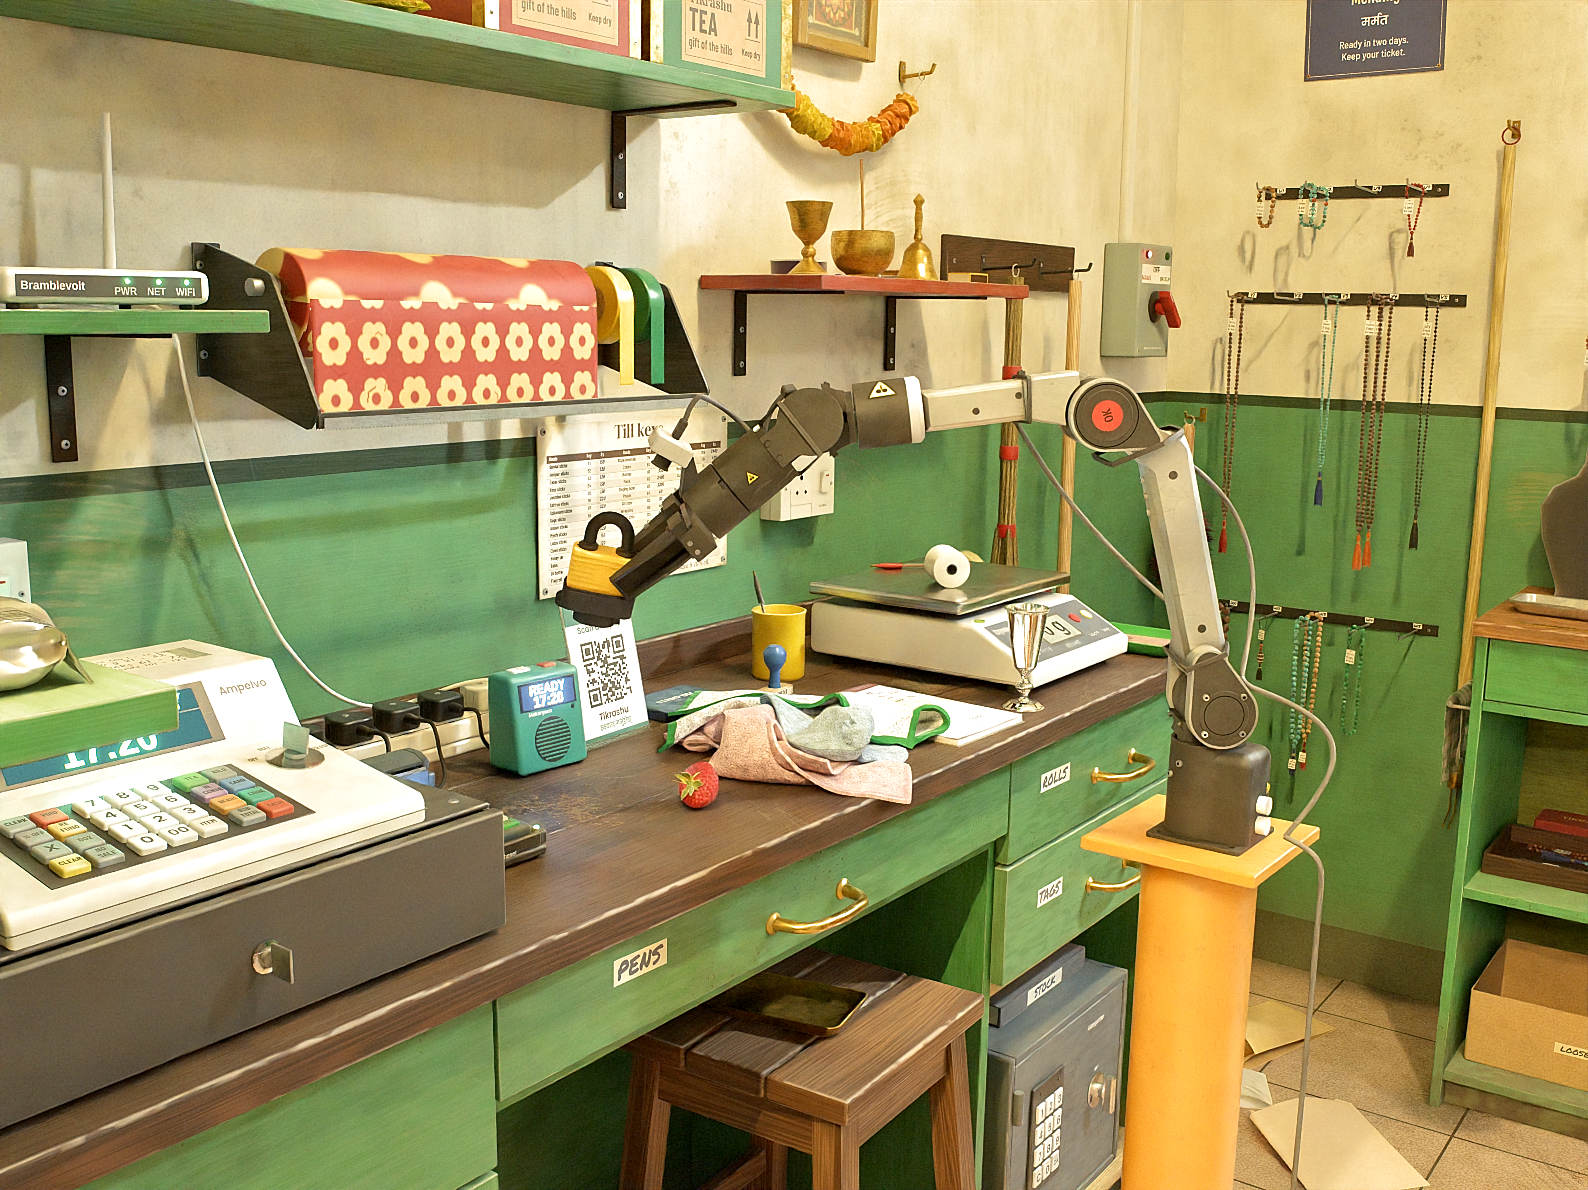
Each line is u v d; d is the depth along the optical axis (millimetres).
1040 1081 1989
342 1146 1011
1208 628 1349
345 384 1353
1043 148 2611
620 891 1210
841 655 1995
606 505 1832
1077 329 2591
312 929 977
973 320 2487
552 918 1153
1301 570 3032
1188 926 1374
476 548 1680
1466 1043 2601
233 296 1347
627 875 1245
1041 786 1802
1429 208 2795
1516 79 2676
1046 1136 2006
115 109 1286
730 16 1612
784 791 1473
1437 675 2902
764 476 1323
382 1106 1035
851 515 2267
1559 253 2675
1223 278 3044
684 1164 2100
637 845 1316
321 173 1461
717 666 1994
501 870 1109
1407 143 2801
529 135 1670
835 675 1954
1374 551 2941
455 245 1605
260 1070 921
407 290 1399
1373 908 3036
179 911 905
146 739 1051
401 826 1055
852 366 2224
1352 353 2915
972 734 1658
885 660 1953
